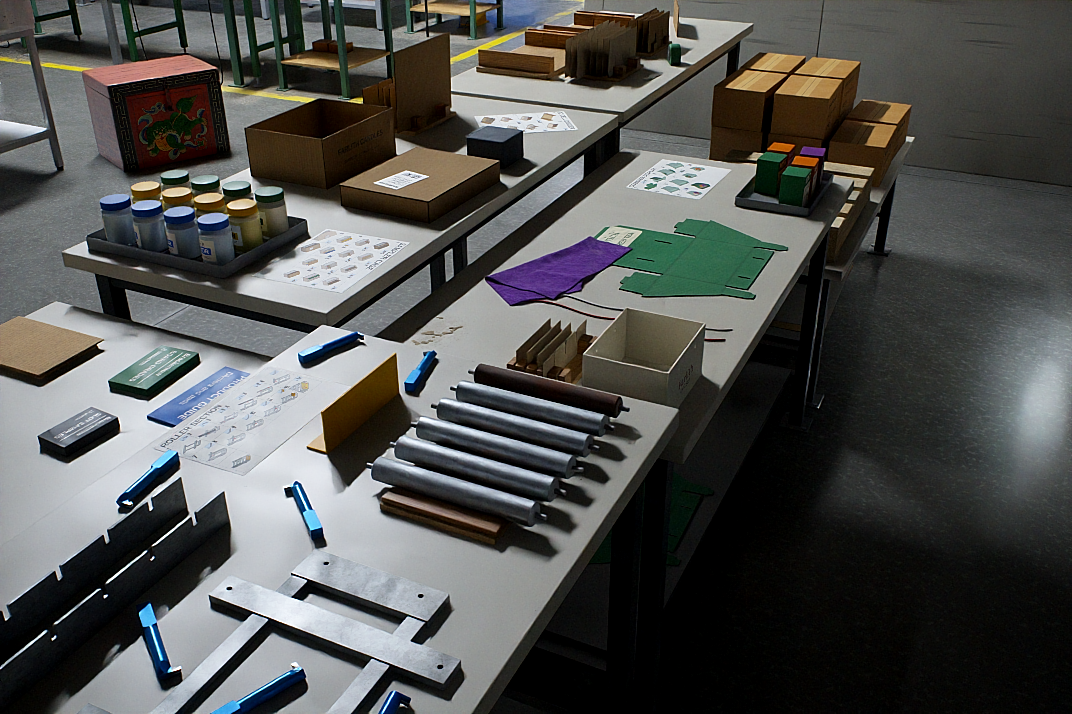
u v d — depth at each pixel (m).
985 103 5.208
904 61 5.289
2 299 4.107
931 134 5.386
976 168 5.362
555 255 2.423
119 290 2.300
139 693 1.137
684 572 2.367
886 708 2.261
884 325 3.871
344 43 6.595
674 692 2.304
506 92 3.385
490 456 1.502
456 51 7.960
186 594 1.277
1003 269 4.314
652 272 2.360
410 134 2.967
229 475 1.499
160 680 1.154
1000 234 4.652
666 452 1.753
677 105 5.924
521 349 1.916
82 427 1.762
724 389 1.924
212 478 1.492
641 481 1.531
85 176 5.416
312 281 2.088
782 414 3.324
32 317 2.176
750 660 2.388
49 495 1.625
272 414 1.643
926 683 2.324
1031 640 2.439
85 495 1.458
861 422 3.280
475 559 1.332
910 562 2.687
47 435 1.740
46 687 1.146
